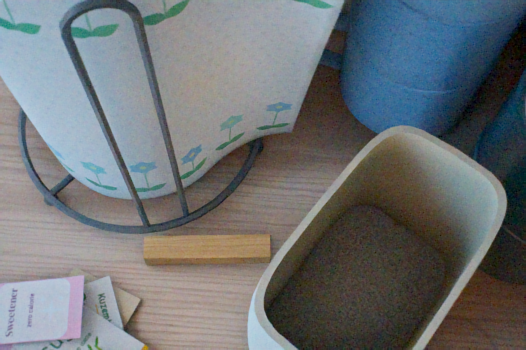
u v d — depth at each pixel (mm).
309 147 449
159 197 434
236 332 403
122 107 313
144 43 248
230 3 274
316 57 322
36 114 338
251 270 417
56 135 354
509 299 413
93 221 415
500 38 340
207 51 305
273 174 441
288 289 345
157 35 271
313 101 461
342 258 351
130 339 392
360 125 455
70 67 280
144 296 410
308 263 351
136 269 416
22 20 253
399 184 328
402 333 340
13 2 243
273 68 340
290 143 449
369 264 350
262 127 421
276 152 447
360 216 362
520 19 336
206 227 427
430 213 331
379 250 353
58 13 246
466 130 455
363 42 377
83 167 387
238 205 433
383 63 372
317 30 292
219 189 437
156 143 355
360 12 366
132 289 412
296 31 298
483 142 353
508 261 374
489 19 318
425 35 333
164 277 415
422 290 347
